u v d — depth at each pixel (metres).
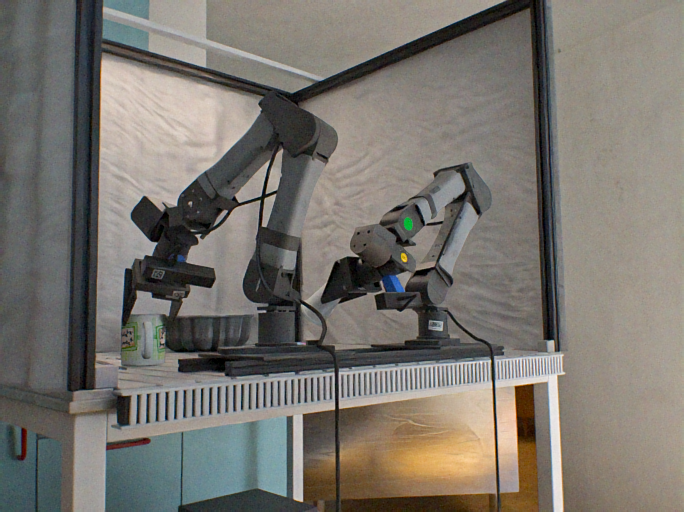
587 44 2.787
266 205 2.256
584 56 2.799
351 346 1.925
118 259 1.882
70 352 0.778
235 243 2.161
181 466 2.119
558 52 3.027
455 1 3.236
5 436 1.769
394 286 1.276
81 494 0.782
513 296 1.671
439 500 3.077
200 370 1.059
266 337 1.065
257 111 2.267
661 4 2.696
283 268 1.080
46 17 0.843
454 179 1.415
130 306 1.206
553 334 1.522
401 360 1.180
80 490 0.781
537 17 1.598
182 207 1.168
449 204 1.471
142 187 1.959
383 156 2.020
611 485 2.611
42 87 0.835
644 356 2.508
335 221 2.161
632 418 2.542
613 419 2.616
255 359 0.973
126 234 1.904
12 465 1.775
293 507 1.606
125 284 1.240
